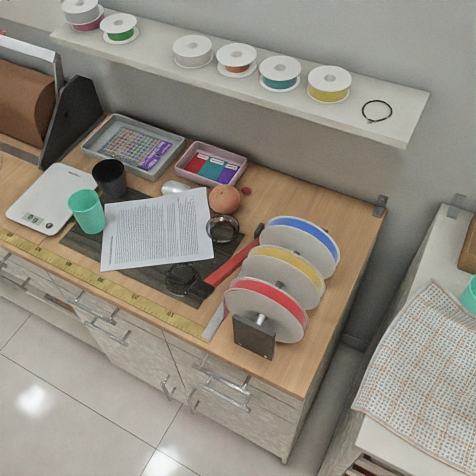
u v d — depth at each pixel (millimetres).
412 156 1031
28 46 1249
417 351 871
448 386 830
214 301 1052
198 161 1313
